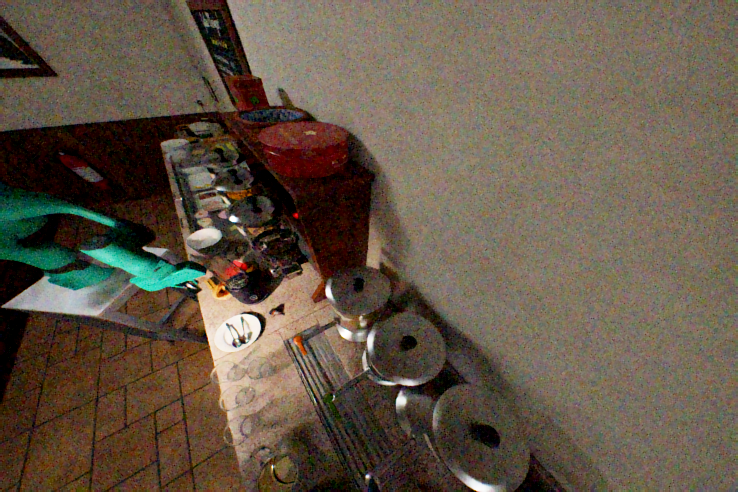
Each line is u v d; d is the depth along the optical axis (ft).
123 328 4.002
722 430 0.706
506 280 1.114
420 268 1.772
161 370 4.677
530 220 0.864
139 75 6.528
